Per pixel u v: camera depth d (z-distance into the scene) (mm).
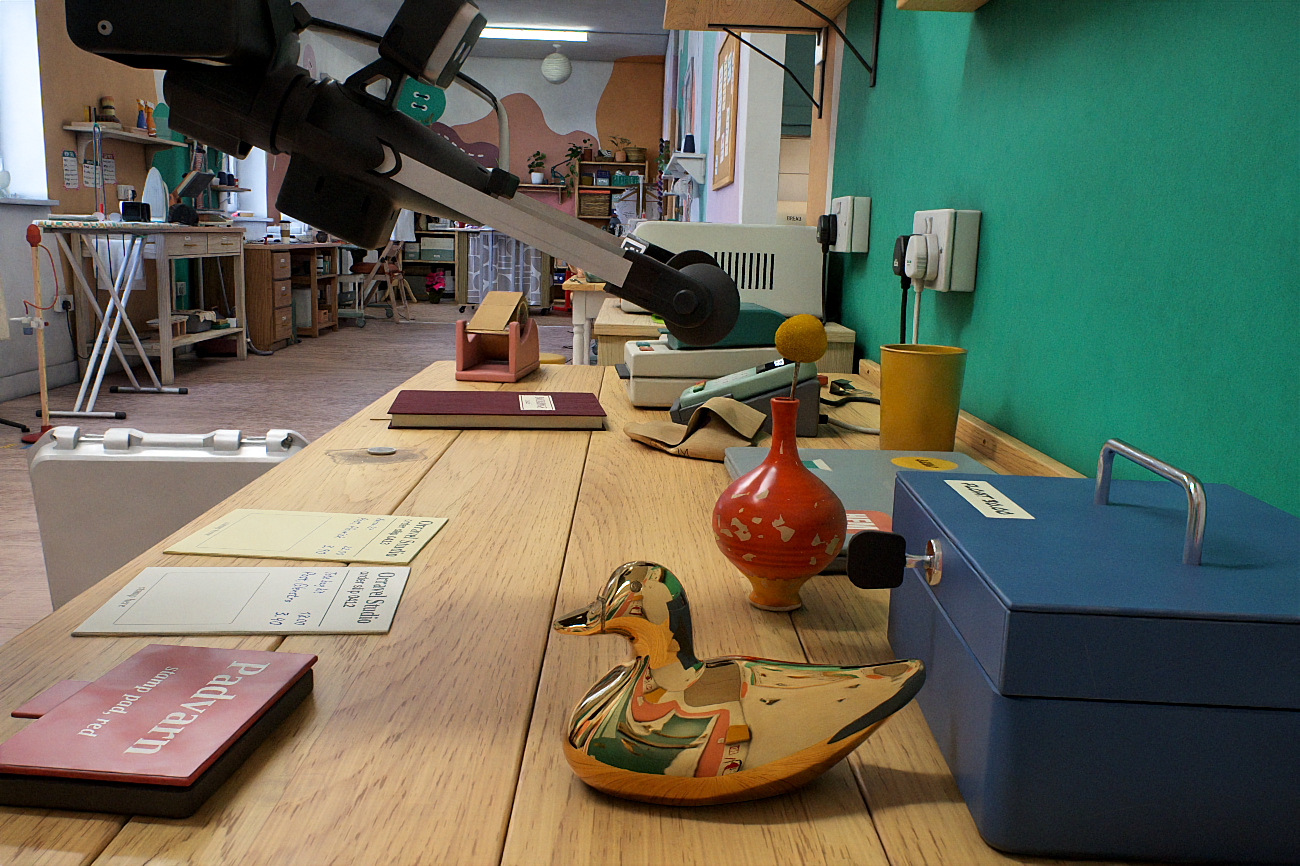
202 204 7442
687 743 385
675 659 397
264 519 743
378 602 588
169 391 5972
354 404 5835
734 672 399
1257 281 646
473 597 607
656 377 1257
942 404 1025
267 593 597
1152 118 784
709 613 594
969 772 389
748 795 388
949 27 1304
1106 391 845
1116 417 826
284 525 730
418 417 1100
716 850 366
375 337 9284
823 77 2173
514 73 13791
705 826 380
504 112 575
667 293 522
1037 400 987
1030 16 1035
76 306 6209
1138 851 364
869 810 398
